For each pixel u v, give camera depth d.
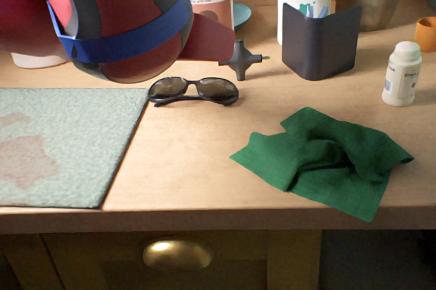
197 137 0.638
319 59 0.711
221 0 0.767
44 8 0.393
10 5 0.372
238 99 0.709
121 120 0.677
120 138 0.641
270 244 0.568
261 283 0.629
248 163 0.581
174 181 0.568
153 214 0.538
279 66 0.783
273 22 0.930
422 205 0.510
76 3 0.290
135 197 0.550
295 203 0.523
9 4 0.371
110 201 0.548
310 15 0.693
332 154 0.557
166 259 0.560
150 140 0.640
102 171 0.586
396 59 0.628
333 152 0.556
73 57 0.341
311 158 0.540
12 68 0.848
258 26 0.920
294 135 0.601
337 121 0.582
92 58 0.332
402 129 0.618
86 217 0.547
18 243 0.589
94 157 0.610
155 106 0.705
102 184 0.566
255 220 0.536
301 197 0.530
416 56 0.620
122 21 0.310
